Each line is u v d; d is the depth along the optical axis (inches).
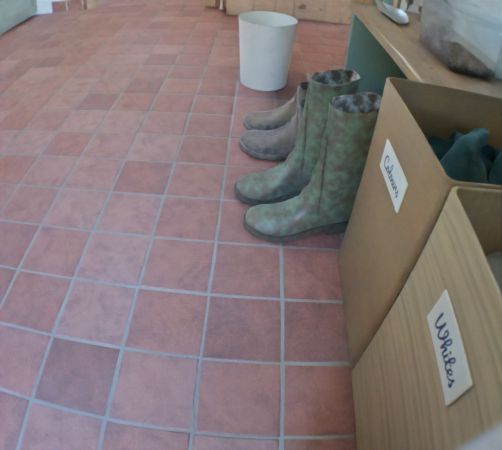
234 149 49.70
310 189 36.10
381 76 52.44
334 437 23.04
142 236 37.74
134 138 51.15
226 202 41.94
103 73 68.35
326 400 25.38
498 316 10.82
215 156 48.34
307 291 33.29
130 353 27.95
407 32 37.06
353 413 24.42
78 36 87.35
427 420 14.01
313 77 36.21
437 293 15.84
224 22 95.13
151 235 37.91
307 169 40.16
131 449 21.86
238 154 48.87
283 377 27.00
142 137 51.28
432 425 13.44
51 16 107.07
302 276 34.59
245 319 30.96
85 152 48.32
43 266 33.86
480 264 12.59
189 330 29.94
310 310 31.77
